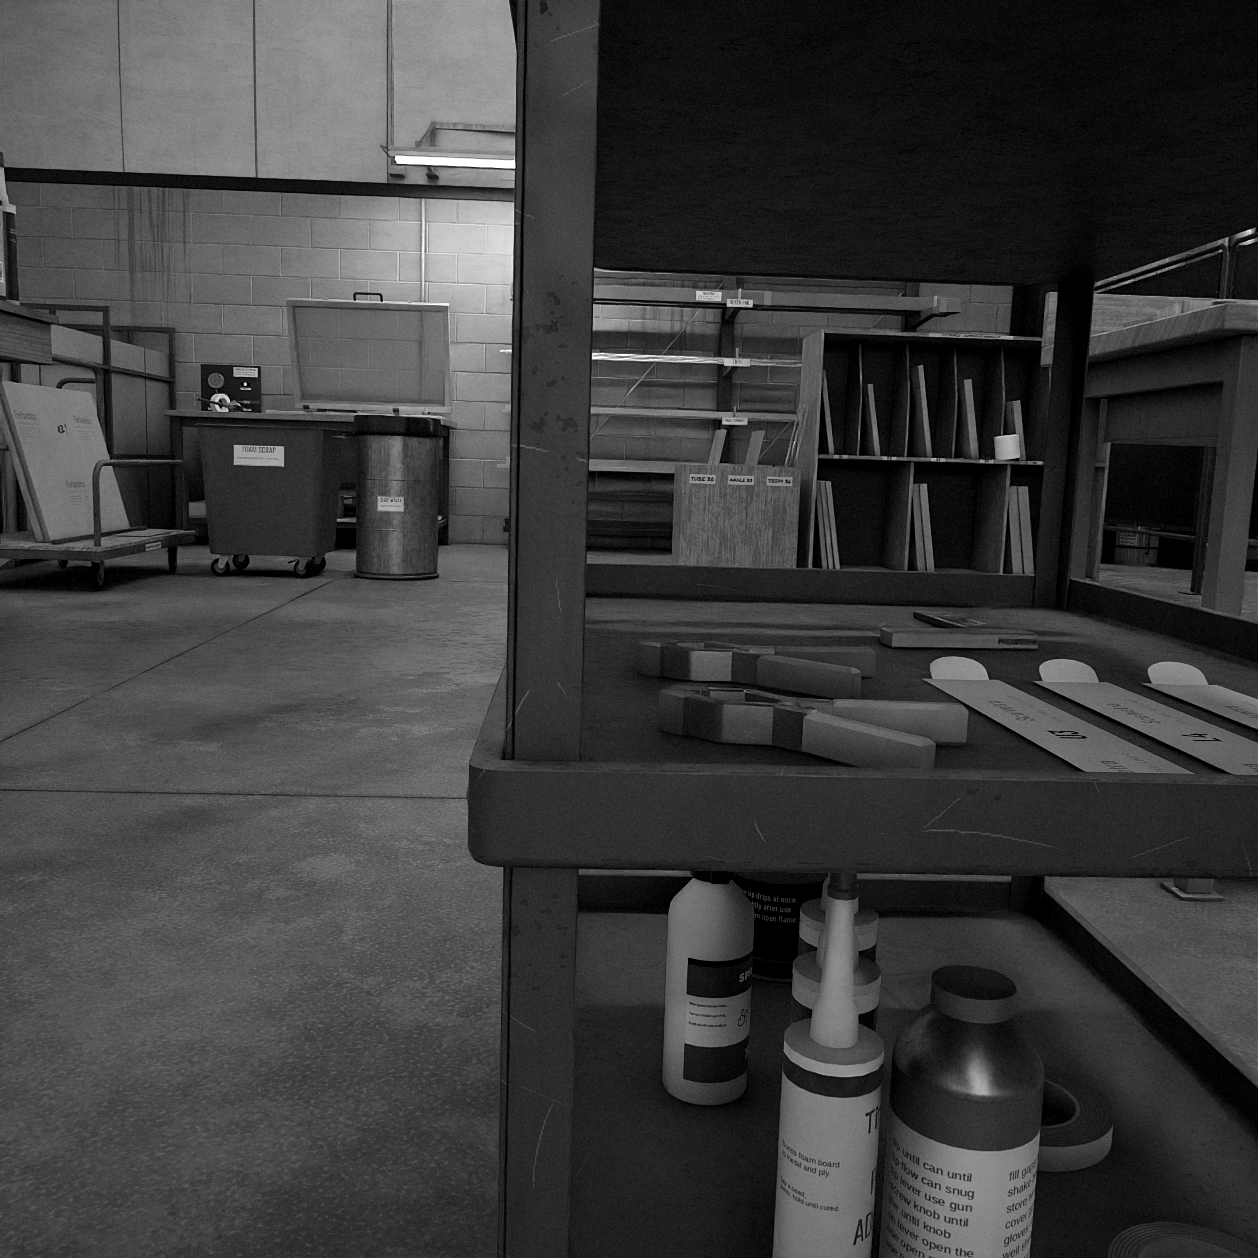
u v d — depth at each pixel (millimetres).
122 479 7466
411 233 8250
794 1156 575
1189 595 6415
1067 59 579
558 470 417
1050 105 652
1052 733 654
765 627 1067
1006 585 1296
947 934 1275
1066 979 1170
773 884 1124
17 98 8178
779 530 5969
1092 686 806
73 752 2407
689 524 5946
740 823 425
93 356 6976
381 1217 969
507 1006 445
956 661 829
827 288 8419
